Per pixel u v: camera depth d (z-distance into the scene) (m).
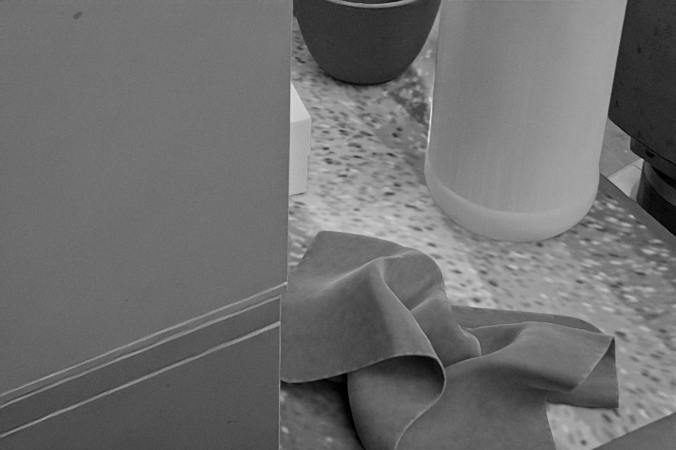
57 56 0.384
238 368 0.482
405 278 0.726
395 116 0.864
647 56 0.893
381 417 0.665
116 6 0.384
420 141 0.846
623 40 0.907
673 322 0.732
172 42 0.399
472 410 0.684
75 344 0.442
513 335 0.710
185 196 0.431
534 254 0.771
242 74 0.417
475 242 0.779
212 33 0.404
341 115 0.866
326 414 0.691
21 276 0.418
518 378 0.677
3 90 0.382
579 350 0.681
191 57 0.405
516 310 0.740
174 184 0.427
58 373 0.445
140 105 0.405
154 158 0.418
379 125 0.858
